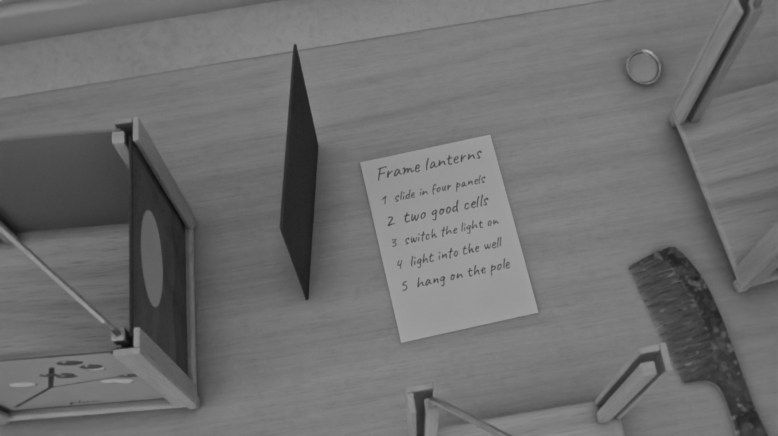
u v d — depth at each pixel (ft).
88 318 2.720
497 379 2.701
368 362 2.727
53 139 2.287
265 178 2.890
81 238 2.787
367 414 2.686
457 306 2.758
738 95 2.844
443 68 2.972
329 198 2.866
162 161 2.478
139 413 2.707
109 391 2.503
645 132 2.892
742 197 2.757
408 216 2.838
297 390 2.711
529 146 2.892
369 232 2.833
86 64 3.742
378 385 2.708
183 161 2.914
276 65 2.993
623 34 2.984
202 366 2.739
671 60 2.955
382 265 2.804
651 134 2.890
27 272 2.764
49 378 2.330
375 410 2.689
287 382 2.718
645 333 2.724
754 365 2.689
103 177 2.499
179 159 2.916
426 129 2.918
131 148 2.258
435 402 1.985
